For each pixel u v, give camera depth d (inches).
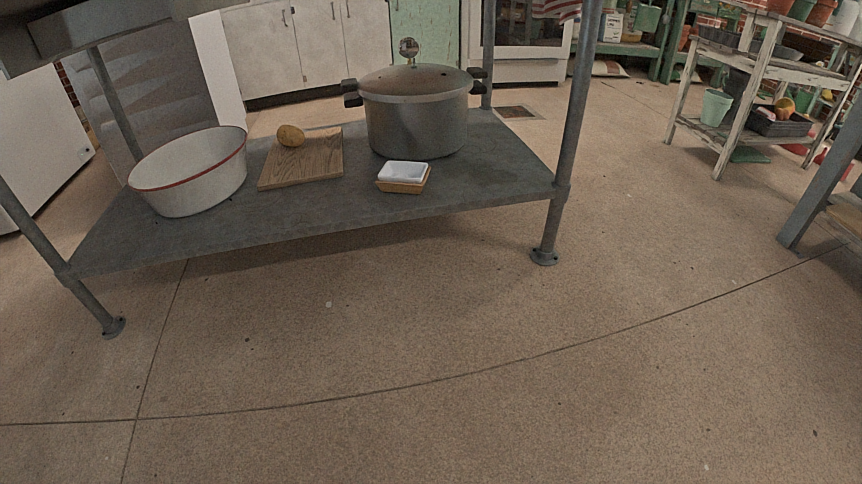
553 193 35.28
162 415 26.95
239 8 69.00
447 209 33.73
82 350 31.56
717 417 25.32
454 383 30.39
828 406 23.63
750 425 24.13
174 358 31.77
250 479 23.56
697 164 60.81
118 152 49.69
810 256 39.98
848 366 26.25
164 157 37.71
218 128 40.04
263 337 34.19
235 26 70.98
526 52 85.51
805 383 25.95
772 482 20.08
